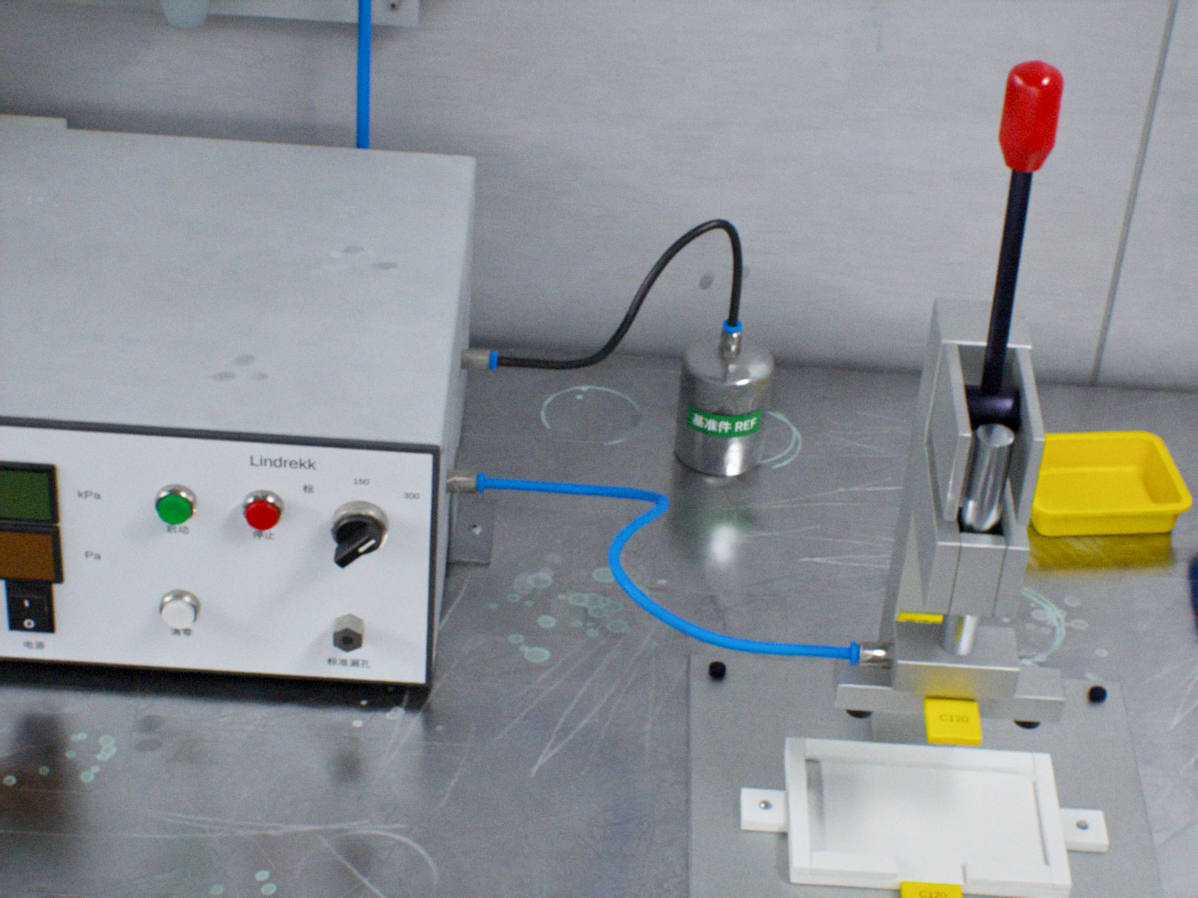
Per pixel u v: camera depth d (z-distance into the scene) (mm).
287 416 1354
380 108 1633
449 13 1593
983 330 1268
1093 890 1334
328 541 1376
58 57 1617
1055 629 1524
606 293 1709
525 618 1501
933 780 1381
